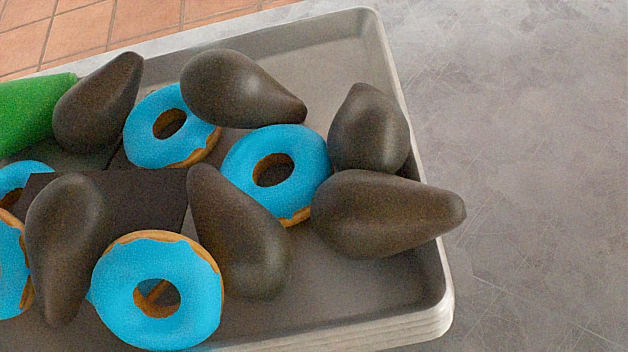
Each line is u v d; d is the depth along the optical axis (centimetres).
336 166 47.3
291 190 46.6
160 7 120.9
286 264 42.5
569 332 44.0
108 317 41.5
